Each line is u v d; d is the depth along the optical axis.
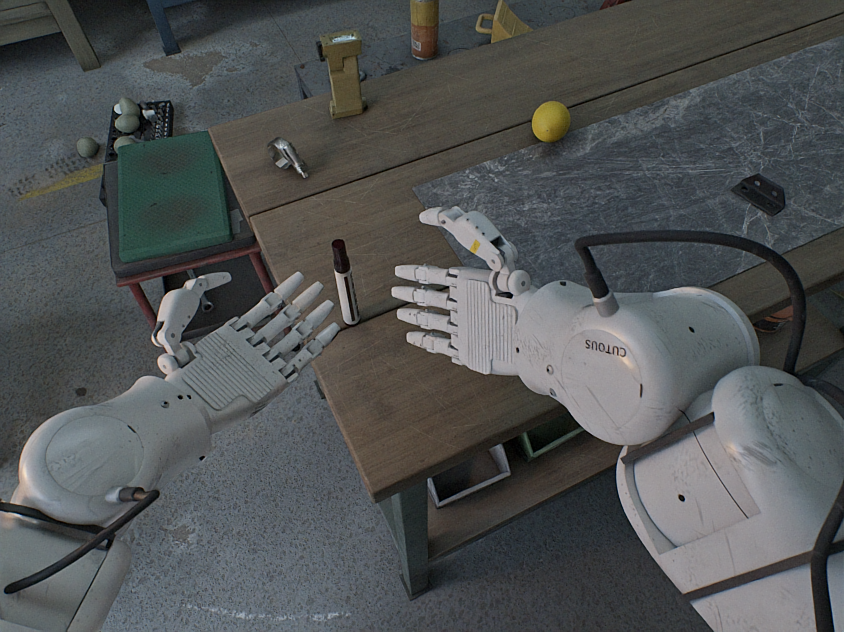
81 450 0.380
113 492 0.368
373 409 0.655
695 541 0.300
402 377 0.677
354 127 0.915
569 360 0.344
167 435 0.419
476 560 1.329
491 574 1.313
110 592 0.353
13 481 1.437
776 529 0.267
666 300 0.347
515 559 1.330
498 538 1.355
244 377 0.510
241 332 0.543
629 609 1.274
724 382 0.303
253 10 2.558
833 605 0.257
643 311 0.326
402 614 1.271
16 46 2.418
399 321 0.719
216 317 1.528
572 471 1.192
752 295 0.736
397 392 0.667
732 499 0.291
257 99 2.229
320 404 1.541
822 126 0.904
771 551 0.268
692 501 0.308
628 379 0.313
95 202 1.942
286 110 0.938
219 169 1.332
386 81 0.977
